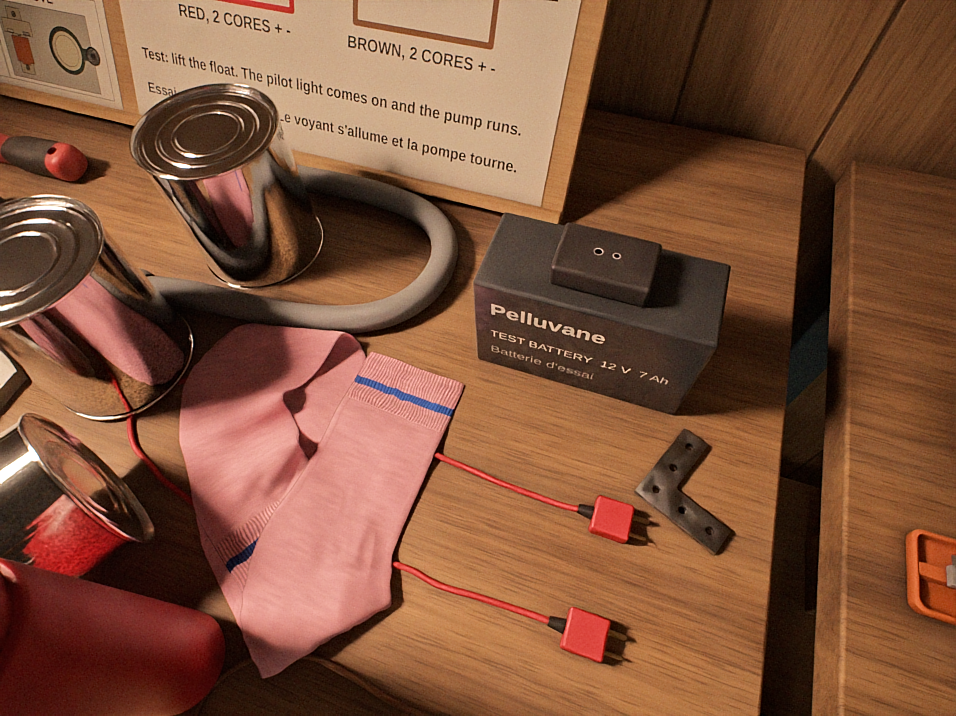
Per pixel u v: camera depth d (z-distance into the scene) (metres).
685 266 0.349
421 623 0.336
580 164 0.536
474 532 0.363
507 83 0.448
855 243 0.479
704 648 0.326
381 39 0.461
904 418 0.396
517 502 0.372
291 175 0.420
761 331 0.436
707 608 0.337
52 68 0.572
